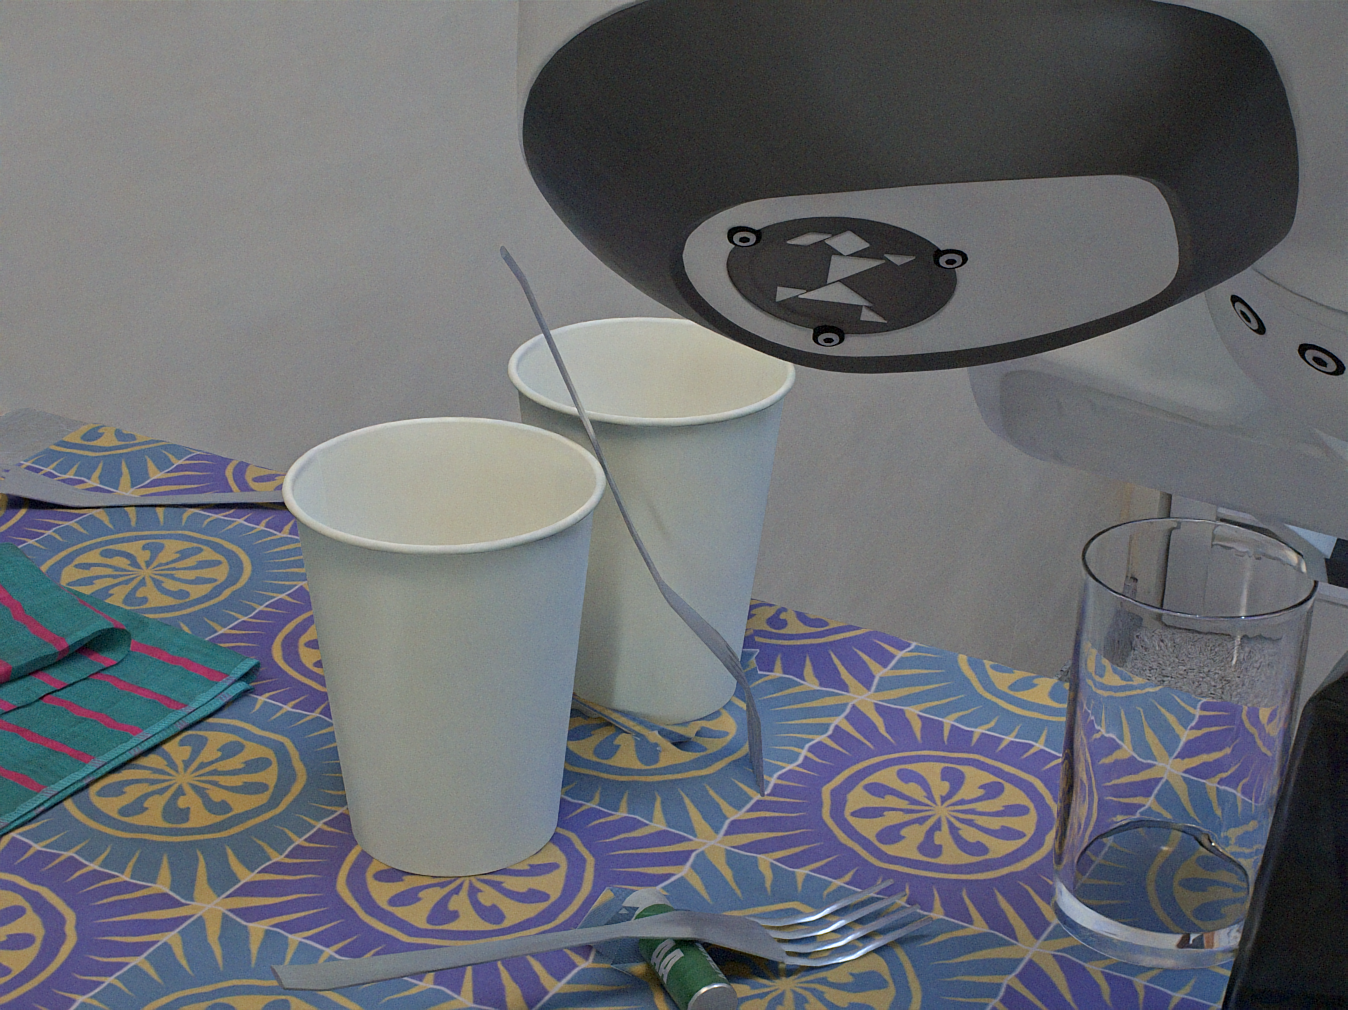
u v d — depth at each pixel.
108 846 0.732
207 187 1.160
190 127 1.140
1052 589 2.456
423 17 1.283
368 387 1.316
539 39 0.353
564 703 0.717
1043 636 2.465
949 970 0.685
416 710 0.691
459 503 0.747
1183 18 0.322
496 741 0.700
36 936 0.690
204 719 0.802
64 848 0.731
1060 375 0.492
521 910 0.707
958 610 2.224
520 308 1.435
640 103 0.340
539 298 1.451
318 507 0.721
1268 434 0.502
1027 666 2.441
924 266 0.352
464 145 1.344
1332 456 0.472
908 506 2.056
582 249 1.482
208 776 0.770
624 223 0.358
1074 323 0.363
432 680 0.685
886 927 0.703
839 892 0.719
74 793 0.759
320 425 1.285
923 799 0.767
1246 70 0.326
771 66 0.330
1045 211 0.338
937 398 2.058
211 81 1.145
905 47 0.326
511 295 1.423
